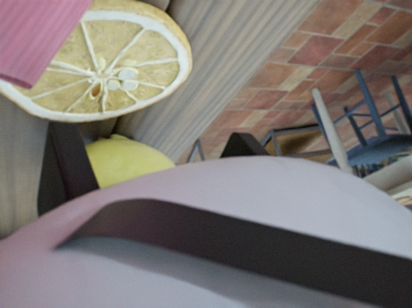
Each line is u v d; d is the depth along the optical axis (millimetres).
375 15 1654
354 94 2416
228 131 2478
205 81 125
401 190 1658
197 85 126
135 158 120
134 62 102
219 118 2258
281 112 2402
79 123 130
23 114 116
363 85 2060
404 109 2214
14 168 151
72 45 90
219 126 2367
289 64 1874
